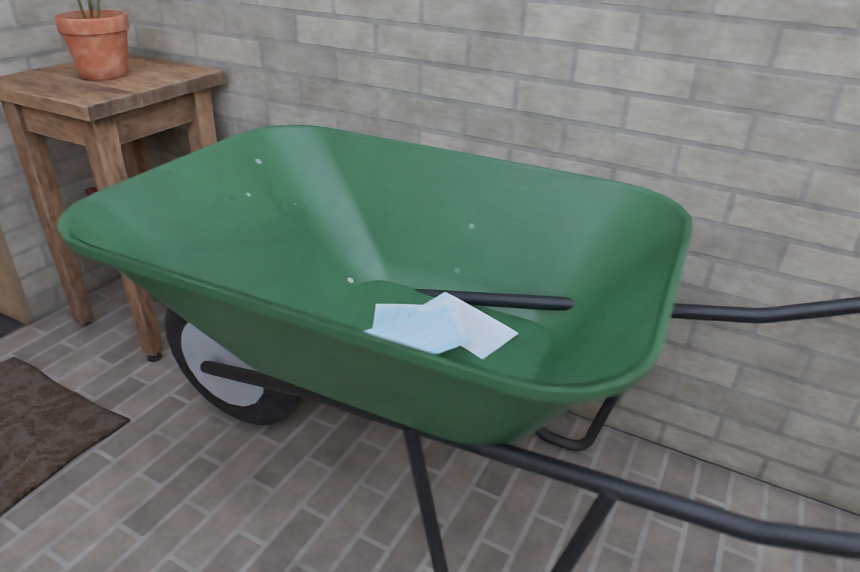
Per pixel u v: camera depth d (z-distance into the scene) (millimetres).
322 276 1200
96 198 974
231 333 874
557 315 1125
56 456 1249
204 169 1141
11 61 1434
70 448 1268
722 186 1045
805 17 888
